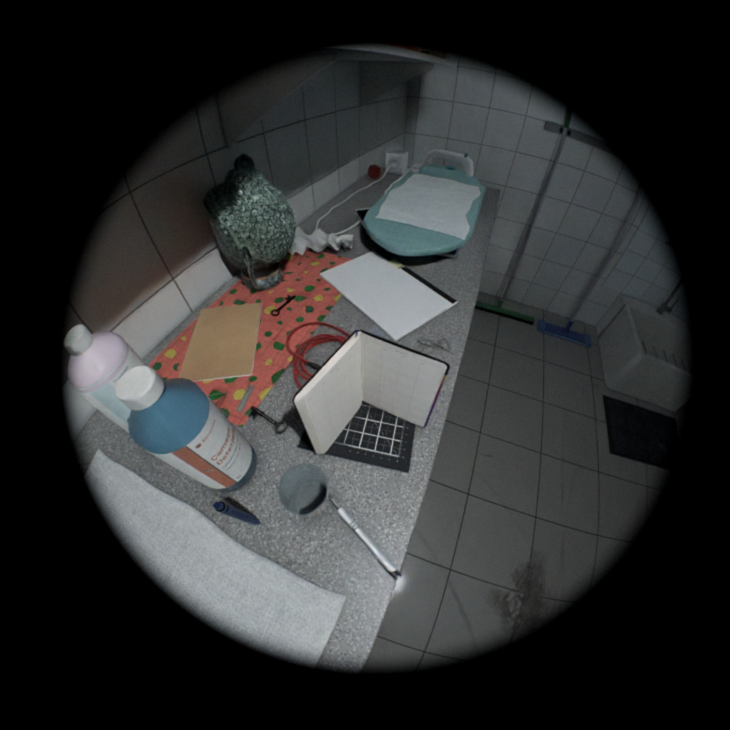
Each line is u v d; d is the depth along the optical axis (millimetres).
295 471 412
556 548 1078
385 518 376
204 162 523
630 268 1569
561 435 1421
